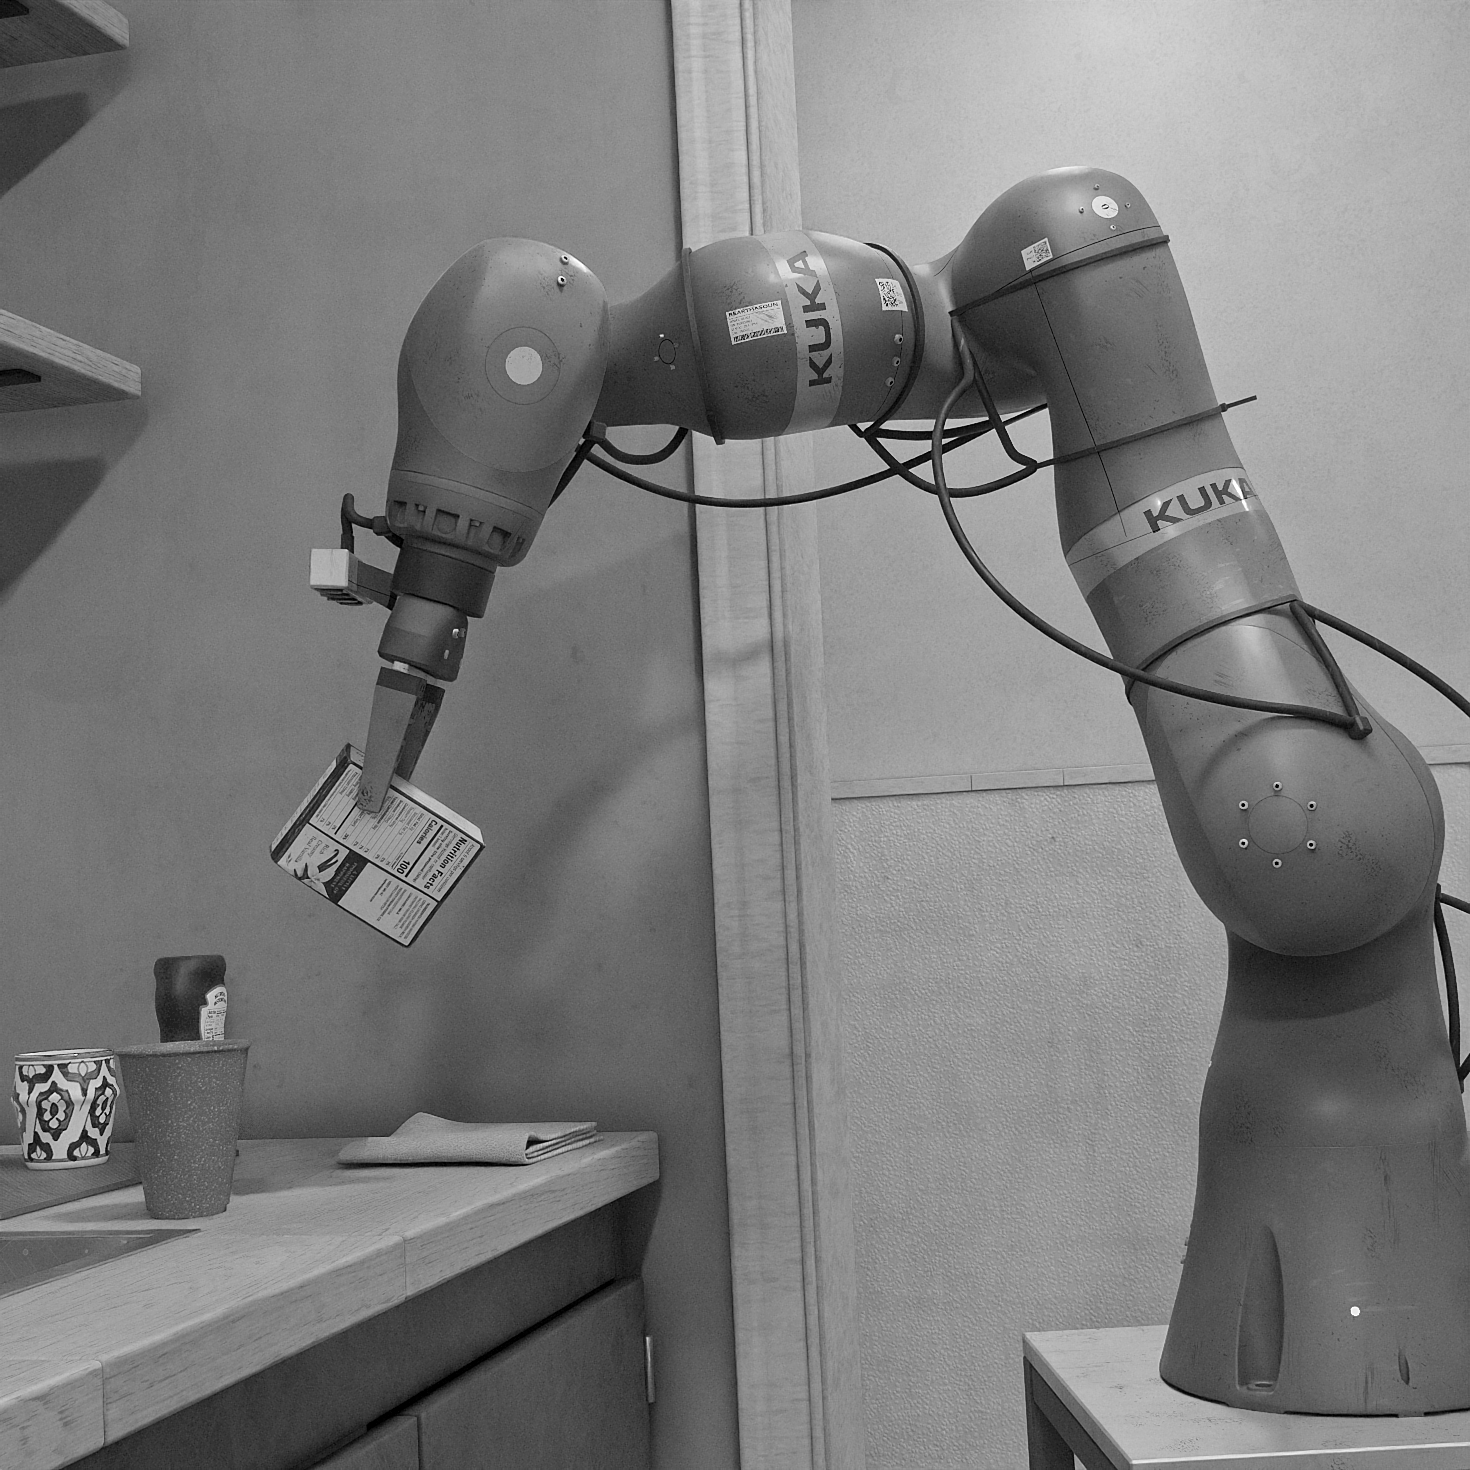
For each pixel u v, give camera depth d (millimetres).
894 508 2945
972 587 2913
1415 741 2760
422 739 1468
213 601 1886
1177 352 1477
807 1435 1709
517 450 1403
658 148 1806
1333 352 2811
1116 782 2848
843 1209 1807
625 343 1517
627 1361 1680
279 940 1854
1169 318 1474
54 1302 1093
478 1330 1445
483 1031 1803
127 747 1900
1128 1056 2828
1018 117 2931
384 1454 1252
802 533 1821
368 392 1860
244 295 1894
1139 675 1387
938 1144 2885
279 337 1884
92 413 1926
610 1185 1614
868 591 2948
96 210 1935
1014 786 2880
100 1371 944
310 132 1887
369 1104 1825
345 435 1863
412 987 1821
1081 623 2873
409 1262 1260
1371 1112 1392
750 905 1741
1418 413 2780
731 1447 1732
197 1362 1023
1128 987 2833
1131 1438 1319
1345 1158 1387
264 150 1897
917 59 2971
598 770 1790
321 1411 1219
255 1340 1078
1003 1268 2855
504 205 1838
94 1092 1637
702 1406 1740
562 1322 1560
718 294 1452
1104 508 1484
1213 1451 1282
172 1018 1734
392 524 1427
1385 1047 1425
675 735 1775
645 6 1815
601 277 1812
